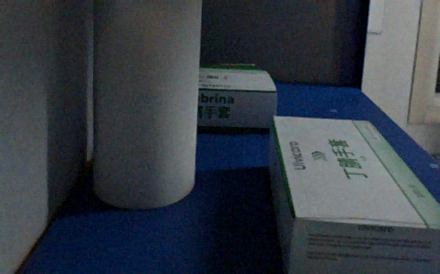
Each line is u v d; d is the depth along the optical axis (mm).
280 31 940
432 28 1897
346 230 307
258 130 626
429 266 309
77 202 429
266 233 394
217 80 659
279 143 436
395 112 1965
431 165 551
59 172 428
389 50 1920
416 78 1932
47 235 376
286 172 376
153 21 395
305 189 348
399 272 311
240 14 934
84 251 358
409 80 1941
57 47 408
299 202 329
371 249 309
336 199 336
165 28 400
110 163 421
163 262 350
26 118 349
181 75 420
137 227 394
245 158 545
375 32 1899
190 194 454
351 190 350
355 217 312
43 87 380
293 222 310
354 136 464
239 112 620
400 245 308
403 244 307
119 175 418
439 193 481
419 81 1934
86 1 487
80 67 477
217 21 937
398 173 384
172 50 407
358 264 311
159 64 403
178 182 437
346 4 900
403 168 394
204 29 939
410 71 1935
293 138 450
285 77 957
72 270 336
